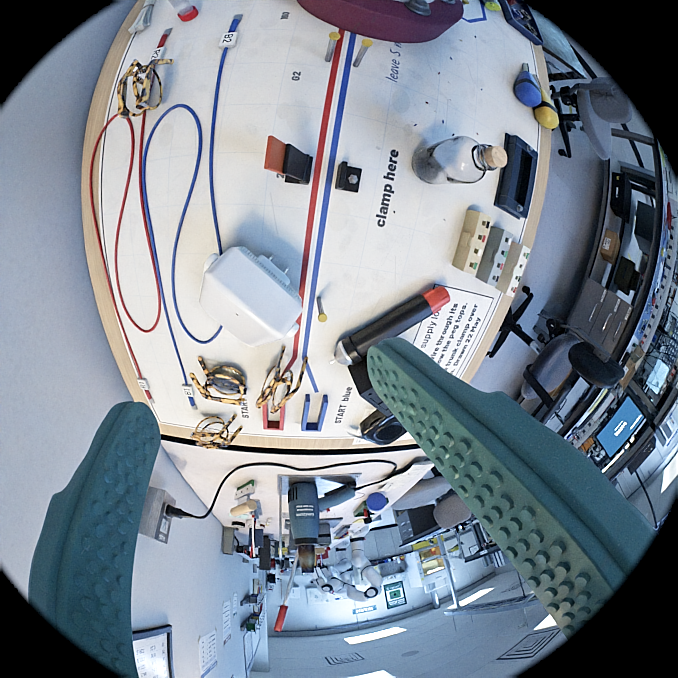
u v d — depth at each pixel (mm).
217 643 315
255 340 196
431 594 2830
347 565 1764
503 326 1181
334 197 189
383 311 258
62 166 103
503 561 1388
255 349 273
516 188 173
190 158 153
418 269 232
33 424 111
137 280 209
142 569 220
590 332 830
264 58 103
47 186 94
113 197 154
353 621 2530
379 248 218
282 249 212
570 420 919
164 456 445
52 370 155
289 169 129
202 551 556
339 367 298
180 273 213
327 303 248
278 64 109
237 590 889
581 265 1077
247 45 90
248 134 149
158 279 210
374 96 133
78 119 83
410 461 538
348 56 106
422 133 153
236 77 113
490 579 2826
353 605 2924
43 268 128
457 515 1118
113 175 141
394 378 54
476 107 127
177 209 178
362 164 172
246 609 984
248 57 100
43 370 139
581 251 1008
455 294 252
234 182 173
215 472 501
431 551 3942
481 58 81
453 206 194
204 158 155
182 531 454
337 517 804
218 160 159
